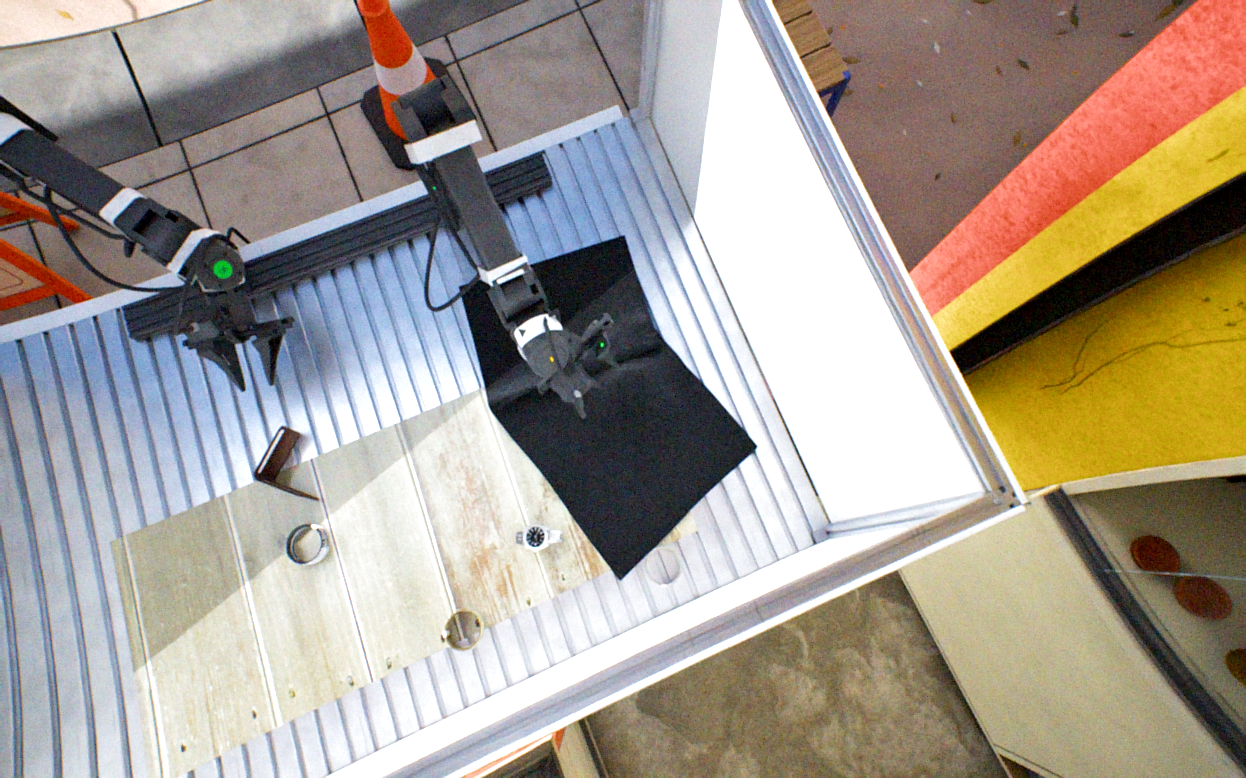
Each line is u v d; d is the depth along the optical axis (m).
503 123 2.314
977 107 2.325
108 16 2.391
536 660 1.164
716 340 1.294
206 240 1.036
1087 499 1.130
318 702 1.149
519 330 1.034
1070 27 2.389
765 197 0.996
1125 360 0.932
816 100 0.779
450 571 1.196
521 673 1.159
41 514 1.222
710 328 1.300
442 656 1.165
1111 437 1.007
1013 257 1.039
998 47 2.376
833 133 0.770
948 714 1.896
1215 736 1.057
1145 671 1.094
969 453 0.694
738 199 1.098
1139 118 0.799
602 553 1.199
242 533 1.212
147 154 2.281
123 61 2.359
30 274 1.967
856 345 0.886
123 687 1.158
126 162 2.274
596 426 1.246
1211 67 0.733
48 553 1.207
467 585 1.191
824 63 1.903
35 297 2.026
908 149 2.290
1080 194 0.894
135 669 1.163
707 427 1.252
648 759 1.867
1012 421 1.191
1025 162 0.952
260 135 2.300
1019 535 1.304
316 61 2.365
